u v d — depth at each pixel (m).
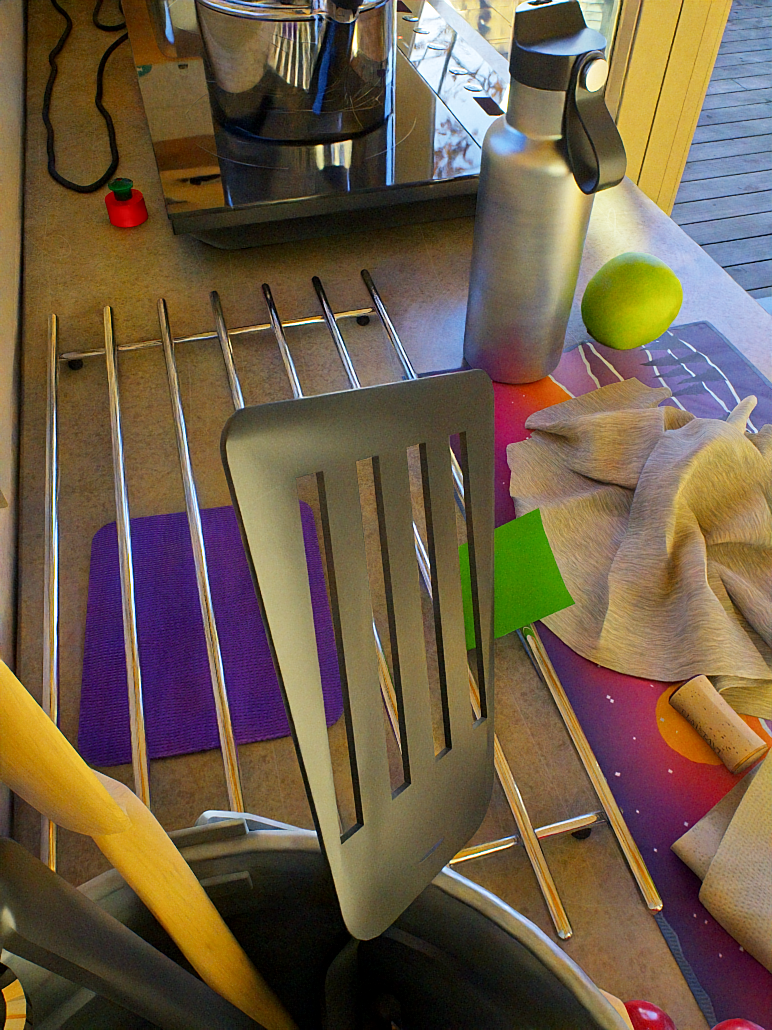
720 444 0.463
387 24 0.664
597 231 0.721
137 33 0.863
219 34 0.645
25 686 0.414
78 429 0.543
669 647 0.427
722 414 0.557
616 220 0.734
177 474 0.516
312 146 0.685
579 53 0.421
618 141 0.438
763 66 3.384
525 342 0.544
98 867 0.355
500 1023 0.199
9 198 0.602
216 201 0.620
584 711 0.406
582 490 0.503
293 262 0.684
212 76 0.683
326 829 0.133
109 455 0.527
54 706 0.386
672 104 1.603
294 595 0.124
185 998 0.143
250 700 0.407
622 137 1.626
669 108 1.608
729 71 3.345
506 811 0.373
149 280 0.664
